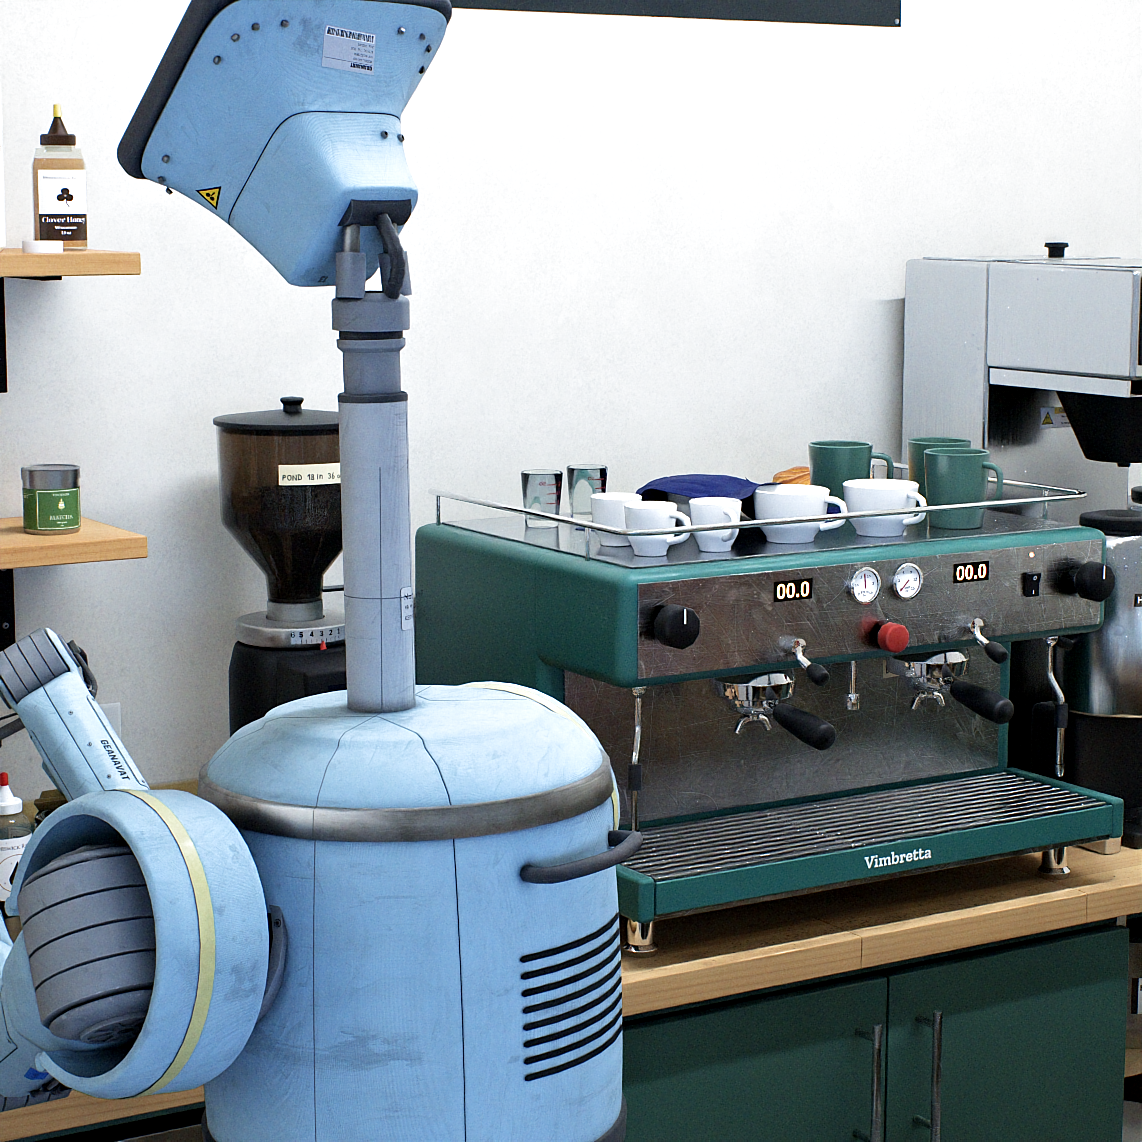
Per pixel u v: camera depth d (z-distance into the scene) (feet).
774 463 11.888
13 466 9.939
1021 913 10.309
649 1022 9.526
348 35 6.135
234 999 5.613
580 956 6.030
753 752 10.390
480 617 10.196
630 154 11.252
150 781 10.419
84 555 9.293
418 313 10.795
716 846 9.872
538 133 10.991
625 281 11.323
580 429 11.298
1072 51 12.527
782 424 11.883
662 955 9.634
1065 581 10.409
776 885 9.659
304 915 5.850
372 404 6.111
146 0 9.981
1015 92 12.369
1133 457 11.247
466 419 10.985
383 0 6.196
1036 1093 10.585
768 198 11.675
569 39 11.012
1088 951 10.638
